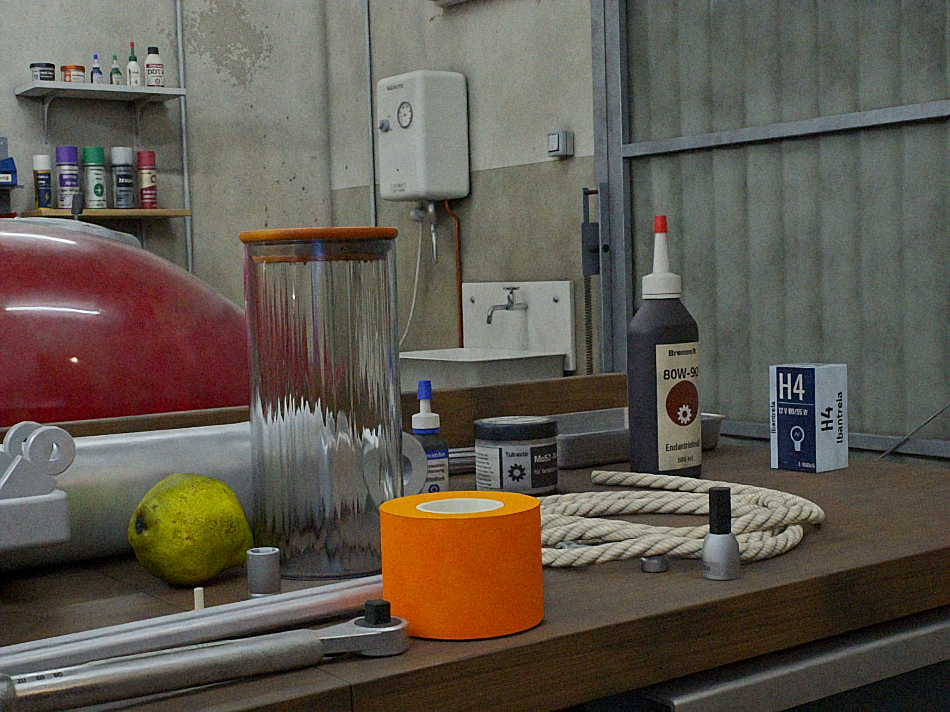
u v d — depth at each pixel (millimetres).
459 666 681
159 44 4480
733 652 795
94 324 1369
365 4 4578
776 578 833
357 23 4657
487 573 710
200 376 1441
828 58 3057
